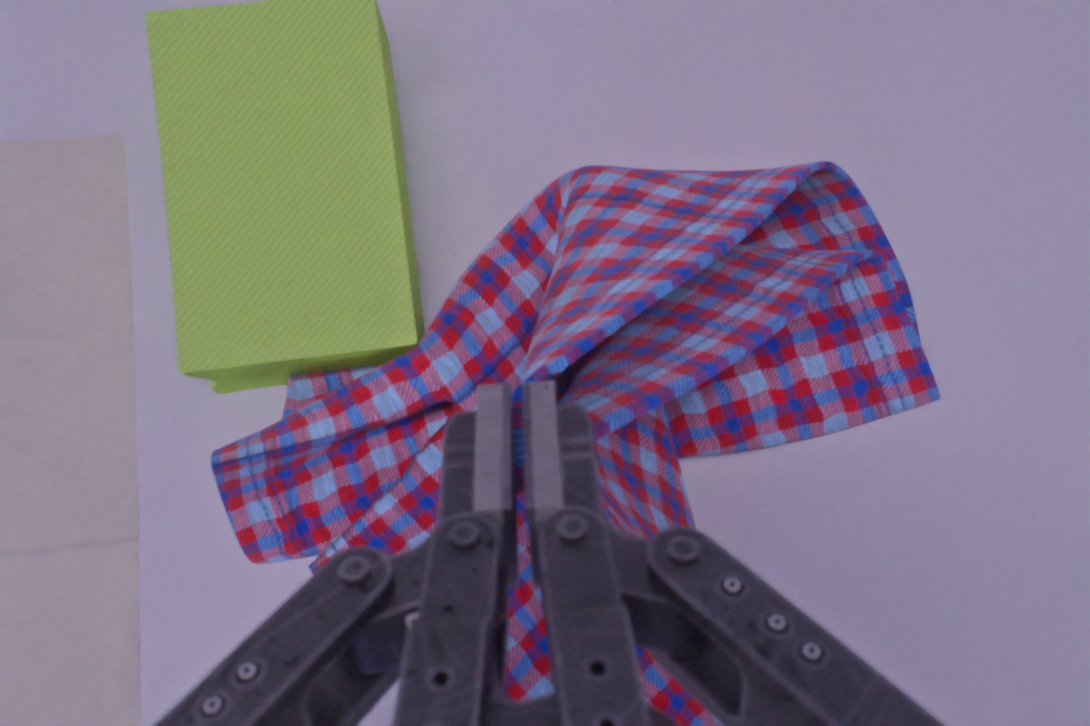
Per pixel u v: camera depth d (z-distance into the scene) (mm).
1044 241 375
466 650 150
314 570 341
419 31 389
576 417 203
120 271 372
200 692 154
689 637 173
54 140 381
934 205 378
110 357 367
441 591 165
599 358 276
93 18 390
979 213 377
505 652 180
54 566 354
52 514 357
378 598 166
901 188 379
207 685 155
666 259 274
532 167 380
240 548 355
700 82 386
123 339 368
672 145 382
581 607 161
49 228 375
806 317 350
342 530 342
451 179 379
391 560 177
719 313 286
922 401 344
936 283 372
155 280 372
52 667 348
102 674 348
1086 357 368
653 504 307
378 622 168
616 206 314
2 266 372
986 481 360
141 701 347
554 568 167
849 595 353
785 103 385
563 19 390
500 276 347
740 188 324
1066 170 380
